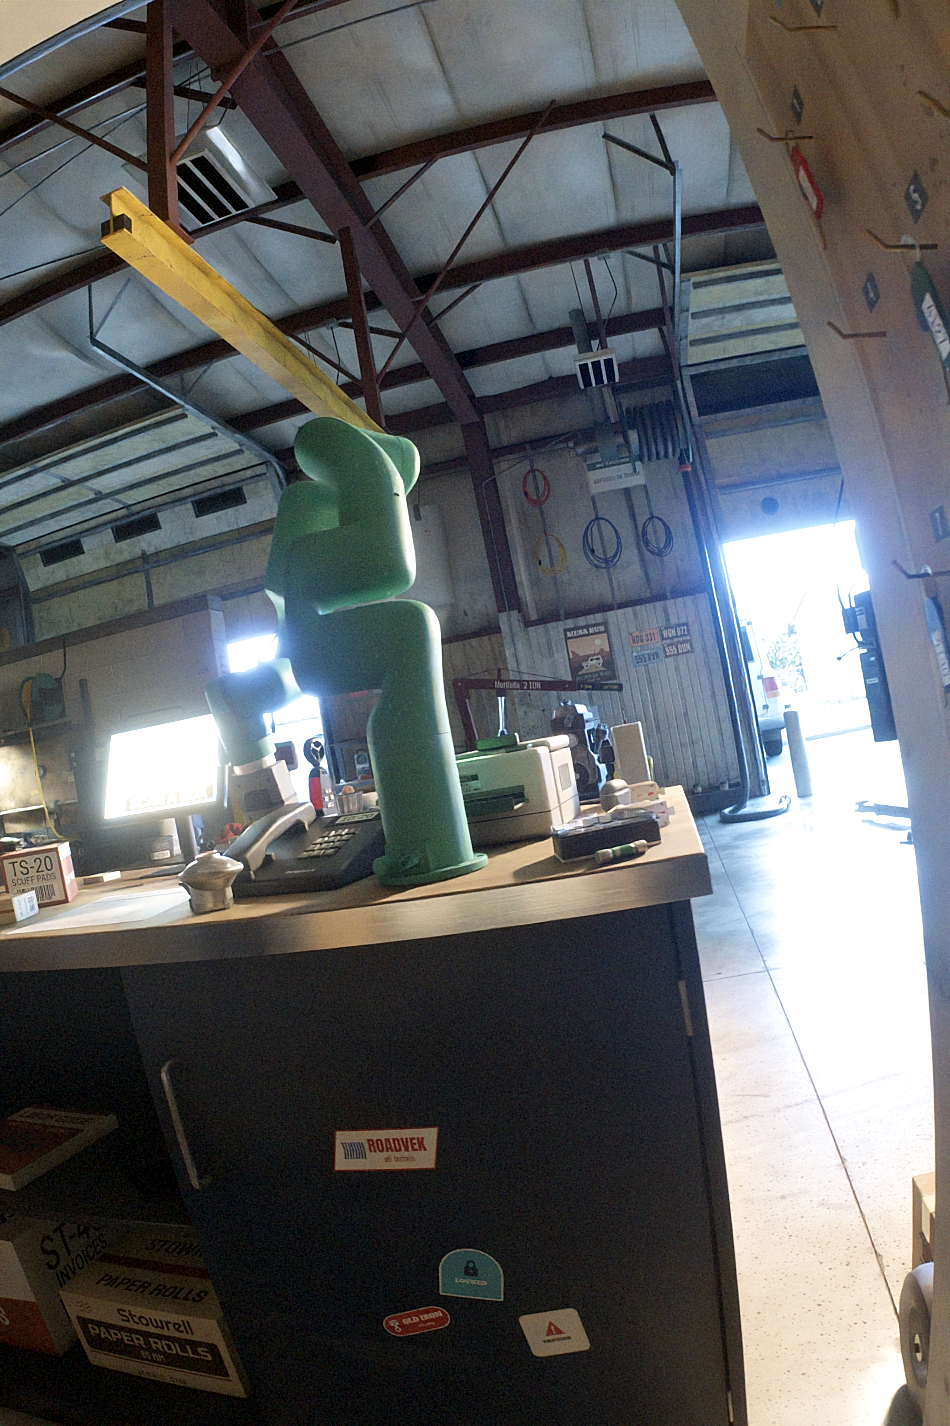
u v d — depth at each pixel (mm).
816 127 498
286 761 1367
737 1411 808
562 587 9103
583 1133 851
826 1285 1267
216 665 5412
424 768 956
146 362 7172
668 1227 831
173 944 909
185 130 4471
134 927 930
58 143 4289
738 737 7652
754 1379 1070
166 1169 1164
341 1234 906
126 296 6078
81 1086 1602
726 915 4182
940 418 458
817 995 2786
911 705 700
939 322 373
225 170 3687
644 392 8924
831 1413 937
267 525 9498
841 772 8976
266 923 886
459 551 9309
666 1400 826
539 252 6614
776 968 3191
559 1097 856
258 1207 927
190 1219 947
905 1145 1669
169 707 5177
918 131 353
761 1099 2119
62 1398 1037
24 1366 1118
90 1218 1025
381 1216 896
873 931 3328
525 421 9171
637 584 8949
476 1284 873
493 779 1146
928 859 711
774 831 6293
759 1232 1504
